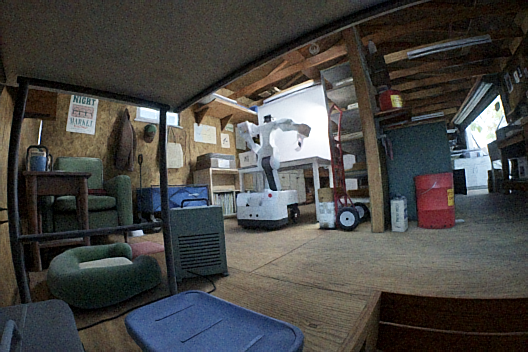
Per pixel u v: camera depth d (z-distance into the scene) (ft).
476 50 7.796
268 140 7.759
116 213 5.153
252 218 6.810
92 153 6.873
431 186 4.166
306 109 9.616
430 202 4.183
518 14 3.695
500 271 1.536
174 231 2.838
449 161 4.757
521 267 1.382
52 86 1.237
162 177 1.978
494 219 3.565
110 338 1.396
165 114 2.043
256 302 2.164
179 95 1.970
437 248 2.878
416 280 2.049
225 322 1.226
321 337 1.447
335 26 1.085
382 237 4.219
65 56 1.058
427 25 5.543
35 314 0.735
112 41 1.065
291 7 0.986
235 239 5.552
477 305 0.618
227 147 12.487
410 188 5.506
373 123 4.776
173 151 9.410
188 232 2.904
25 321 0.645
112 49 1.138
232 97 12.247
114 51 1.163
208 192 8.919
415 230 4.297
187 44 1.243
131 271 2.198
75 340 0.687
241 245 4.859
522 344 0.388
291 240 4.986
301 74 13.720
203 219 2.994
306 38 1.212
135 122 8.310
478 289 1.426
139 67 1.406
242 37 1.233
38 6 0.609
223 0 0.915
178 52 1.314
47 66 1.084
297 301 2.106
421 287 1.864
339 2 0.928
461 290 1.537
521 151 6.139
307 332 1.542
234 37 1.227
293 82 14.290
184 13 0.971
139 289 2.196
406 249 3.182
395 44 11.115
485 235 2.789
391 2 0.844
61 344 0.590
